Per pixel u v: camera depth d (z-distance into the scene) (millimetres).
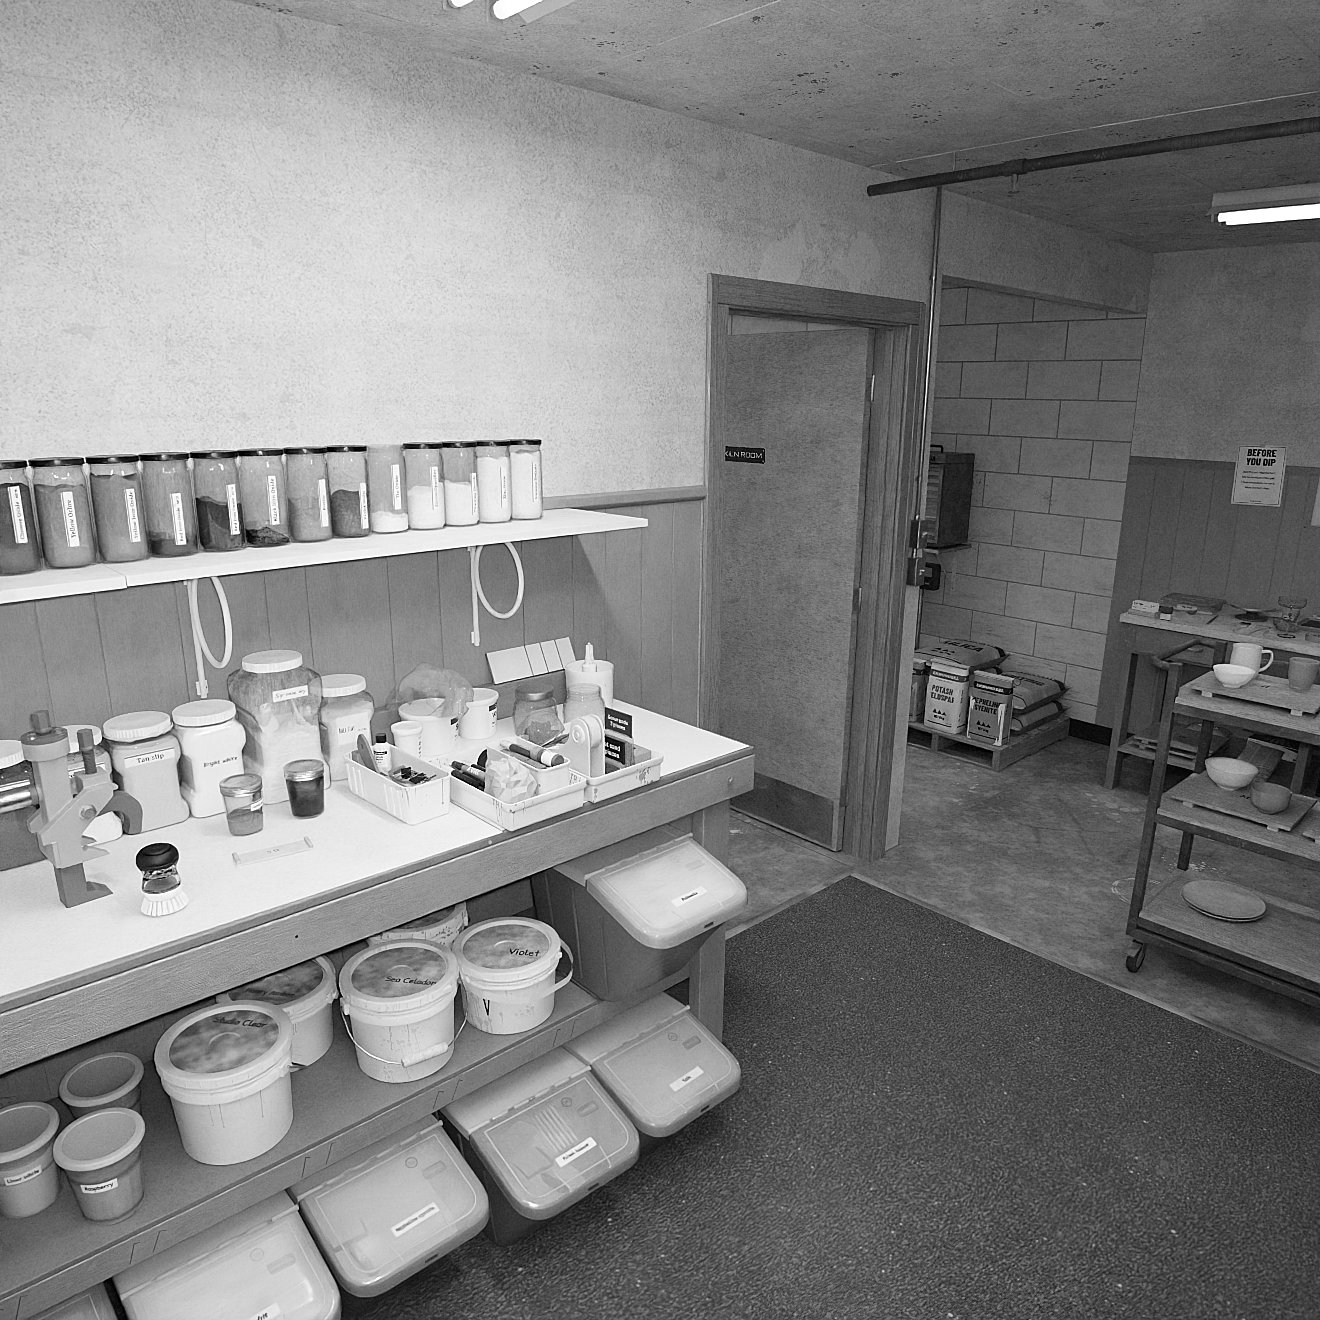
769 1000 2956
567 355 2391
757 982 3048
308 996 1895
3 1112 1576
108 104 1622
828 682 3781
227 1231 1709
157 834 1758
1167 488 4706
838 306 3011
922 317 3317
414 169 2024
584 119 2279
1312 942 2848
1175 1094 2530
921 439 3488
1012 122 2473
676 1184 2246
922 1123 2440
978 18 1790
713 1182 2252
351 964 1941
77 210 1628
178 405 1810
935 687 4998
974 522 5519
